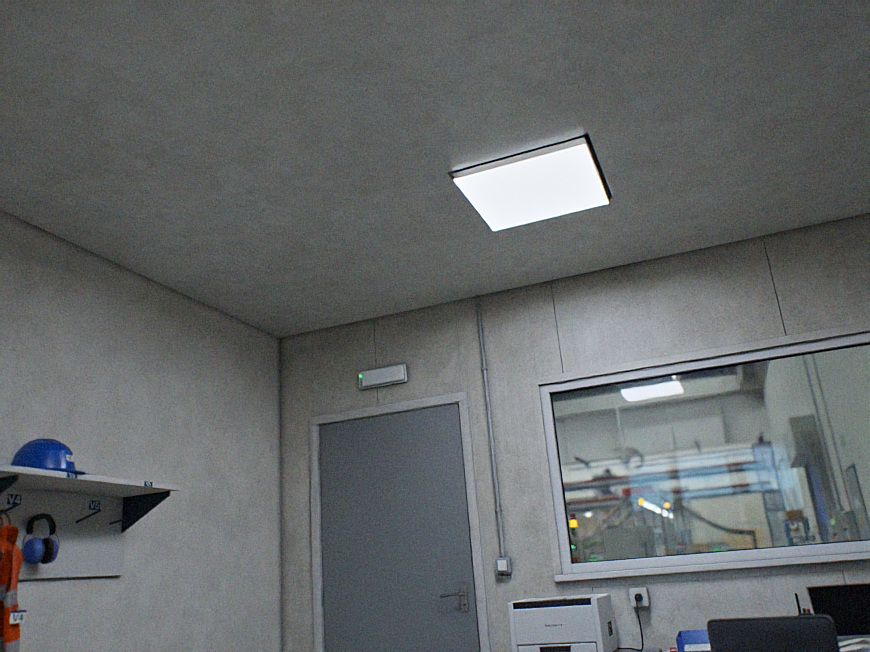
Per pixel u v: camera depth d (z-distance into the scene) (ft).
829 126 9.694
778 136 9.835
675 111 9.105
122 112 8.314
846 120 9.587
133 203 10.241
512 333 14.155
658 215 11.829
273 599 14.224
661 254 13.357
